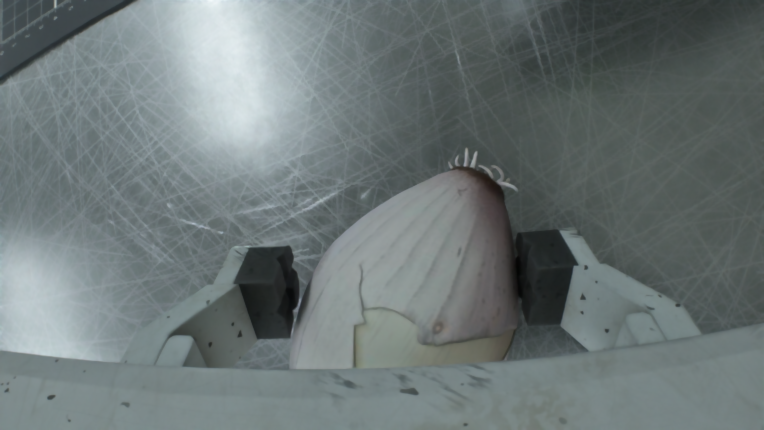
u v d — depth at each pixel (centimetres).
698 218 12.8
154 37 16.1
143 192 15.6
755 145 12.6
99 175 15.9
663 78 13.3
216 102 15.4
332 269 10.0
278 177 14.8
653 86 13.3
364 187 14.4
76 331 15.6
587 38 13.8
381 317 8.9
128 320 15.3
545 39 14.0
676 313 7.1
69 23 16.6
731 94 12.9
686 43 13.2
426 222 9.7
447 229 9.6
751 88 12.7
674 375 5.2
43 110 16.7
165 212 15.4
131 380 6.0
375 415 5.3
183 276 15.1
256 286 9.4
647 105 13.3
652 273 12.9
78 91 16.5
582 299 8.9
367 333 9.0
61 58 16.8
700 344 5.6
